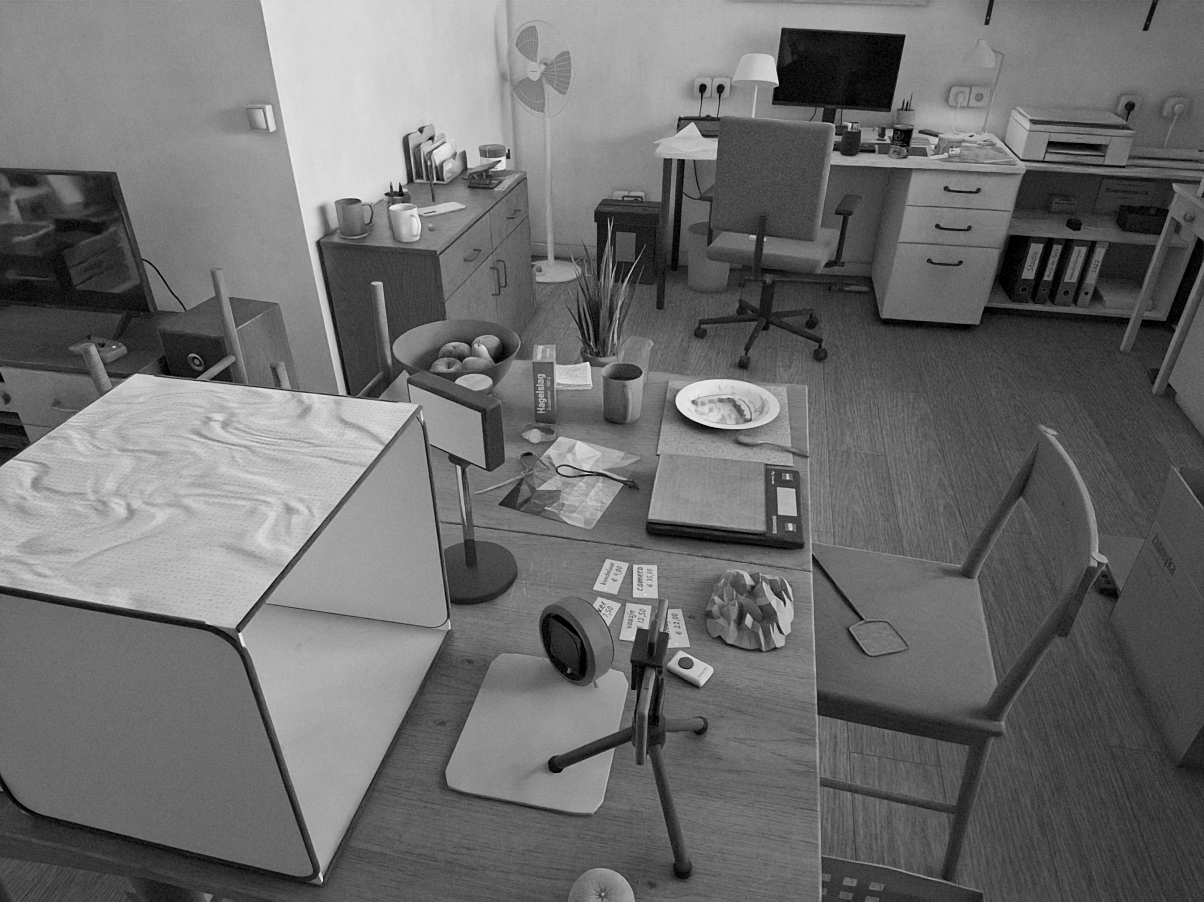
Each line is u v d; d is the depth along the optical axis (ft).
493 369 5.016
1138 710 6.191
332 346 8.785
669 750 3.022
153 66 7.460
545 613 3.226
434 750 3.027
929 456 9.242
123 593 2.078
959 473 8.949
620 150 13.871
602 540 4.066
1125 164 11.215
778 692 3.253
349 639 3.491
